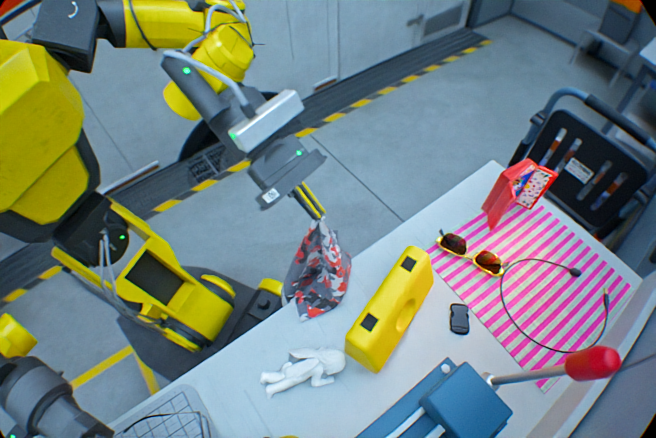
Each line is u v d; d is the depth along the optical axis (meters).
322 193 1.846
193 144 2.009
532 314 0.587
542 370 0.359
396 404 0.510
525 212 0.715
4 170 0.406
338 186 1.869
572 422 0.408
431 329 0.586
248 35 0.585
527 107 2.202
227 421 0.516
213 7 0.487
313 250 0.609
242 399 0.535
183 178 2.165
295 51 2.025
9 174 0.415
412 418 0.487
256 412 0.523
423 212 0.730
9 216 0.452
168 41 0.587
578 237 0.672
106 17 0.501
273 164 0.461
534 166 0.616
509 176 0.619
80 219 0.614
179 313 0.790
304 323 0.604
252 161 0.465
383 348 0.507
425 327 0.589
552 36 2.791
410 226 0.711
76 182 0.539
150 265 0.782
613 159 0.859
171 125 1.857
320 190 1.858
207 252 1.664
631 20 1.929
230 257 1.642
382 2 2.148
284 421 0.514
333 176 1.913
